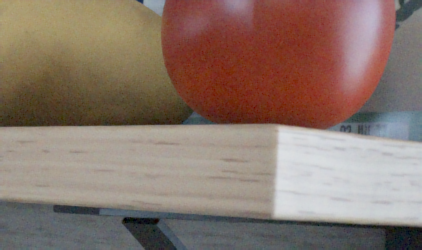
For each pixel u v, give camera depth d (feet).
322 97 1.051
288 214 0.950
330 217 0.982
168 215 1.354
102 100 1.327
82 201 1.109
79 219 2.255
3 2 1.346
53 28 1.312
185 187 1.009
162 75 1.358
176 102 1.378
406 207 1.042
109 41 1.325
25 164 1.178
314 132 0.971
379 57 1.069
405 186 1.042
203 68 1.080
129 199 1.060
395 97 1.270
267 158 0.944
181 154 1.016
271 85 1.049
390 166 1.029
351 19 1.038
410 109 1.254
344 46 1.037
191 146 1.008
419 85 1.248
